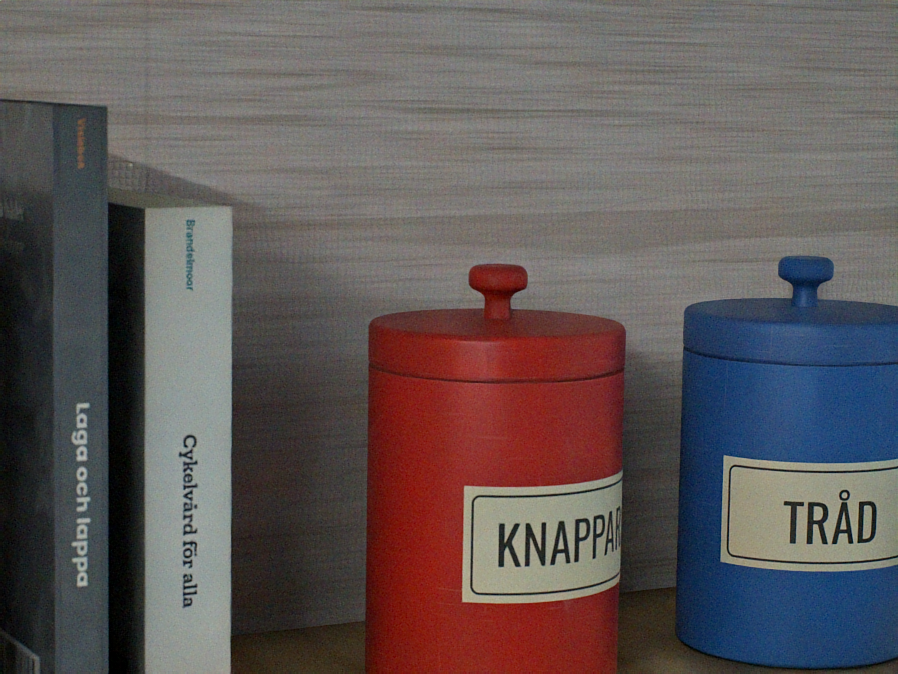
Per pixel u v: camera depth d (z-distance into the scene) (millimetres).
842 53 1125
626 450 1092
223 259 792
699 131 1091
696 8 1082
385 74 1010
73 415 754
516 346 873
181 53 964
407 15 1012
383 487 905
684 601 990
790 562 950
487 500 880
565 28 1050
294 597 1018
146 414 785
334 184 1004
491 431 877
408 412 889
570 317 938
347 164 1006
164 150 965
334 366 1014
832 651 955
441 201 1030
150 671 796
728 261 1107
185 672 803
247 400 996
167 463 791
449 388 878
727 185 1102
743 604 960
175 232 783
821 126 1124
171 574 796
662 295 1092
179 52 963
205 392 794
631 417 1091
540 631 889
